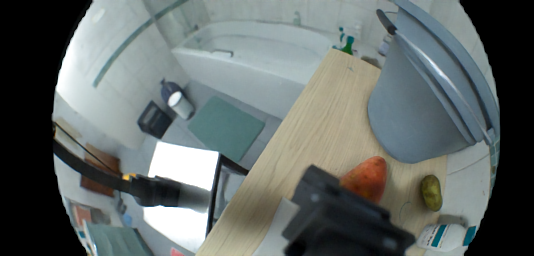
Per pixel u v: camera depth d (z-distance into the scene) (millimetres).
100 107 564
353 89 290
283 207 202
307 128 258
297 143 247
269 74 714
